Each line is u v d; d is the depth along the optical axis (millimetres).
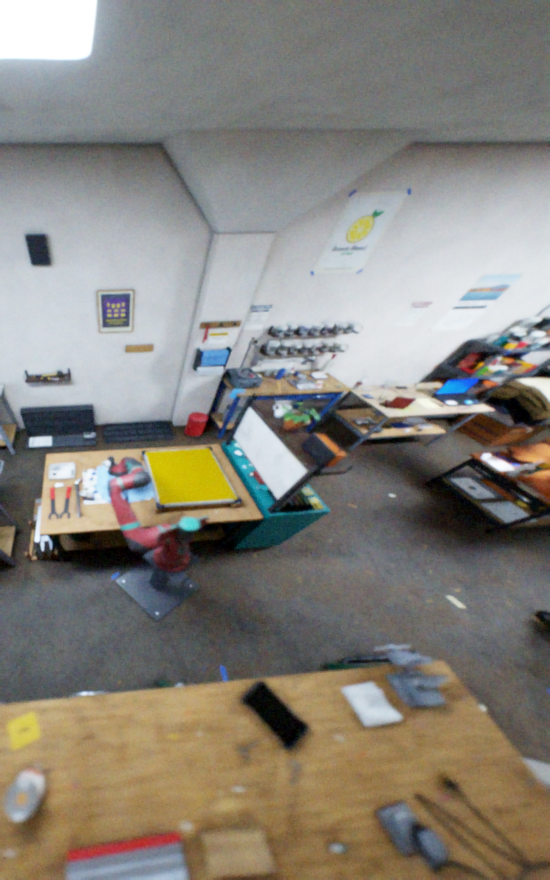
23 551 2647
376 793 1025
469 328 3261
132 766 1080
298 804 1008
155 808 1004
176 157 1836
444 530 2768
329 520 2868
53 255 2347
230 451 2431
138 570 2487
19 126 1419
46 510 2029
